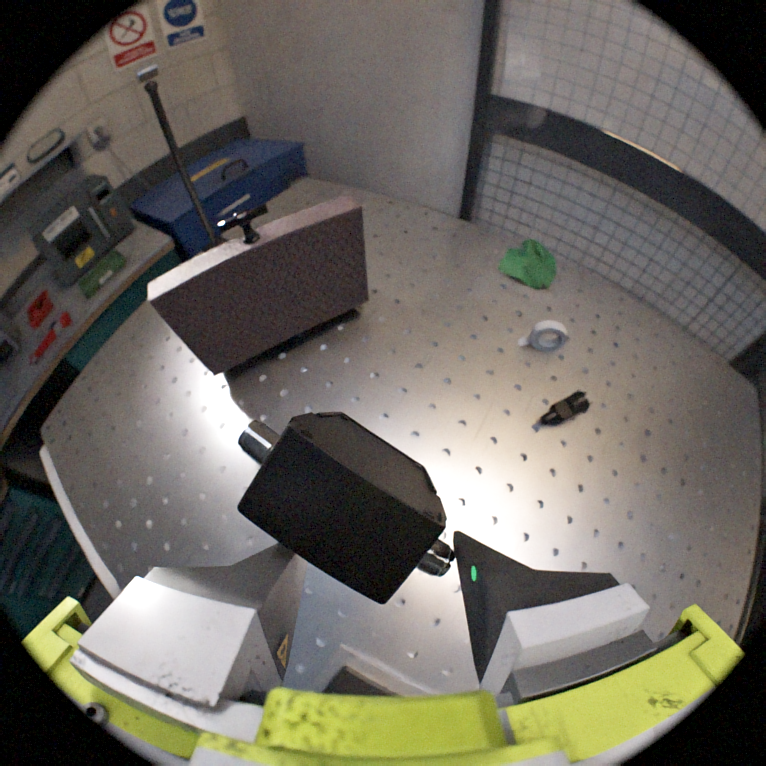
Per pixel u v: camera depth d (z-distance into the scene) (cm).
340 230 36.8
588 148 59.9
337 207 35.3
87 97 52.3
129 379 49.4
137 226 84.0
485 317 54.7
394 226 68.6
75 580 80.0
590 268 94.1
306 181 83.4
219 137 115.8
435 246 64.5
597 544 34.4
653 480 38.0
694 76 28.4
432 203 113.5
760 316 55.8
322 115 102.4
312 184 82.0
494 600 6.7
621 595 5.5
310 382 48.3
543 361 49.4
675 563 30.8
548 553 34.6
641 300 88.4
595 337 51.9
